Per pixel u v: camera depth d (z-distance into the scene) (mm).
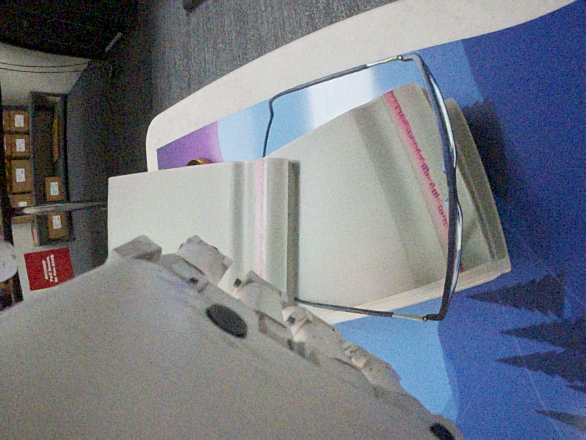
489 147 192
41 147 3316
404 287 163
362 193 175
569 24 149
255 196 202
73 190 3119
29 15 1449
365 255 174
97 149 2510
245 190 207
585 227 156
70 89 3072
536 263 178
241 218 208
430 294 165
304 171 194
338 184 182
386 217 168
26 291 3101
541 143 168
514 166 183
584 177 154
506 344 194
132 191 278
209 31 1452
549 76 158
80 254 3168
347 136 179
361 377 66
